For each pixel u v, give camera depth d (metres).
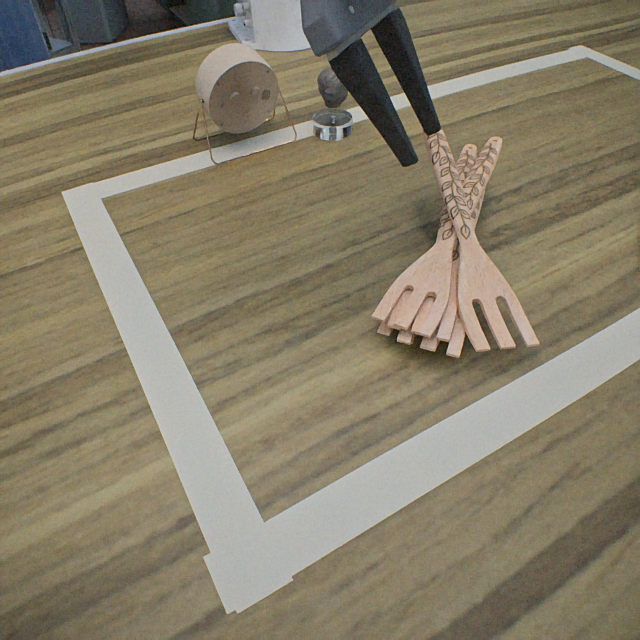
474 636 0.298
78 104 0.804
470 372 0.430
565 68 0.862
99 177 0.652
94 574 0.326
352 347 0.451
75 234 0.572
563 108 0.757
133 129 0.739
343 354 0.446
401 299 0.461
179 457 0.382
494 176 0.633
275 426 0.398
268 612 0.310
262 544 0.338
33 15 1.759
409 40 0.427
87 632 0.302
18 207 0.612
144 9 3.968
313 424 0.399
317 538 0.340
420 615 0.307
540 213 0.579
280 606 0.313
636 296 0.487
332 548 0.336
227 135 0.720
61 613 0.310
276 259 0.536
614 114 0.745
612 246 0.538
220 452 0.384
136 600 0.316
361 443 0.387
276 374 0.433
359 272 0.519
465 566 0.326
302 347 0.453
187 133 0.727
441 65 0.872
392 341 0.455
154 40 0.993
